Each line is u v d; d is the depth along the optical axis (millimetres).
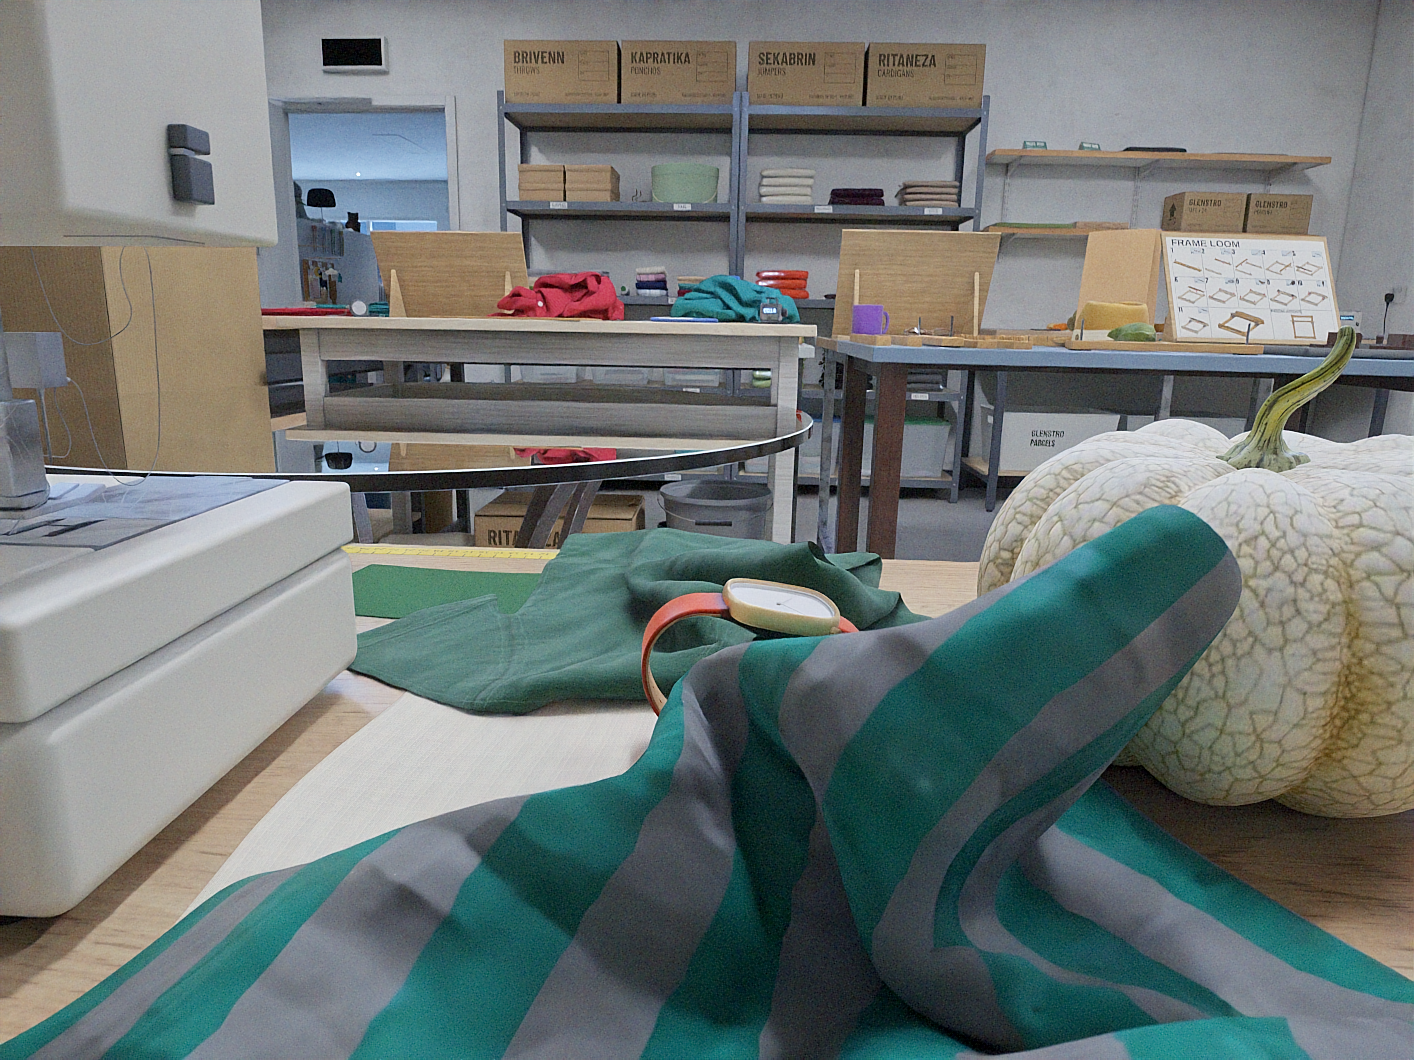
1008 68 4614
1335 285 4781
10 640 188
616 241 4907
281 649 302
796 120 4507
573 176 4419
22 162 198
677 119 4539
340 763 300
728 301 2179
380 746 313
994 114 4669
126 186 220
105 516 284
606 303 2192
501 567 545
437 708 345
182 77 241
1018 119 4669
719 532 2191
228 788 283
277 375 2238
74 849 207
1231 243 2321
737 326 1898
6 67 193
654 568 463
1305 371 1773
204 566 256
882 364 1831
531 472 847
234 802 275
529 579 518
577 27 4665
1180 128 4640
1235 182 4688
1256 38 4523
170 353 1708
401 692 360
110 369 1554
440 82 4758
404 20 4694
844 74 4241
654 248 4907
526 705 338
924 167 4746
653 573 461
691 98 4297
